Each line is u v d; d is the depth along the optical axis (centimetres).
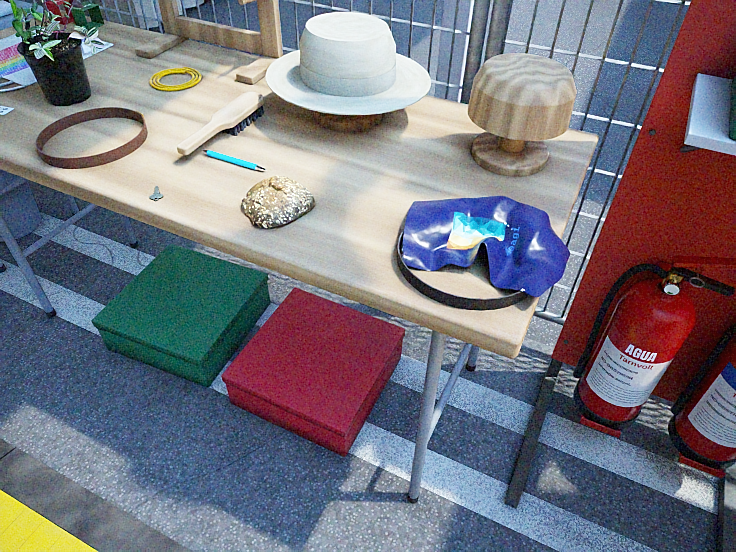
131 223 207.6
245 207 90.3
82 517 128.1
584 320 136.2
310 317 157.7
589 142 108.4
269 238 86.8
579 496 134.6
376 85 103.1
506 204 87.9
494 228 86.5
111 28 147.5
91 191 96.2
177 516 130.2
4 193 180.1
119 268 190.0
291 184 90.4
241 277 169.0
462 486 136.0
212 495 133.9
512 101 89.8
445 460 140.9
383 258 83.7
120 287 183.6
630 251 118.8
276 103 118.5
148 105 117.3
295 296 163.5
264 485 135.8
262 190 89.4
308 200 90.3
